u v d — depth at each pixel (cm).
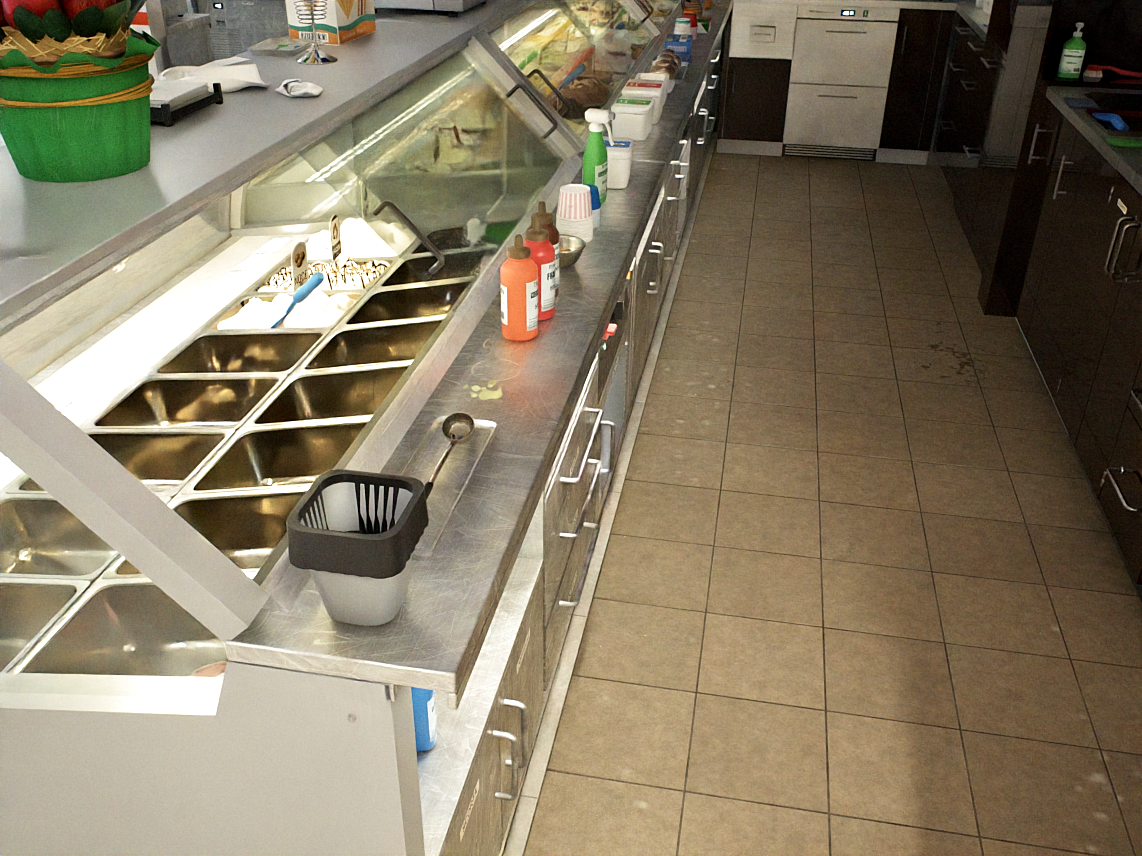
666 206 406.4
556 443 168.7
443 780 162.2
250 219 338.3
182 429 213.4
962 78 567.3
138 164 164.5
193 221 542.0
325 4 242.9
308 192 330.0
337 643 122.0
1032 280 400.2
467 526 142.9
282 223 331.6
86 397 235.9
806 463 339.5
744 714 242.1
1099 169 333.9
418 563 135.5
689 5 502.4
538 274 198.4
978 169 490.1
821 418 366.0
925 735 237.1
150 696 133.4
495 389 178.2
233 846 140.6
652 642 263.3
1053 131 392.3
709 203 578.7
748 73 639.5
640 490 324.4
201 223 539.4
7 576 171.6
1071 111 364.5
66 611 162.1
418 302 273.3
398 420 165.1
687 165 453.3
